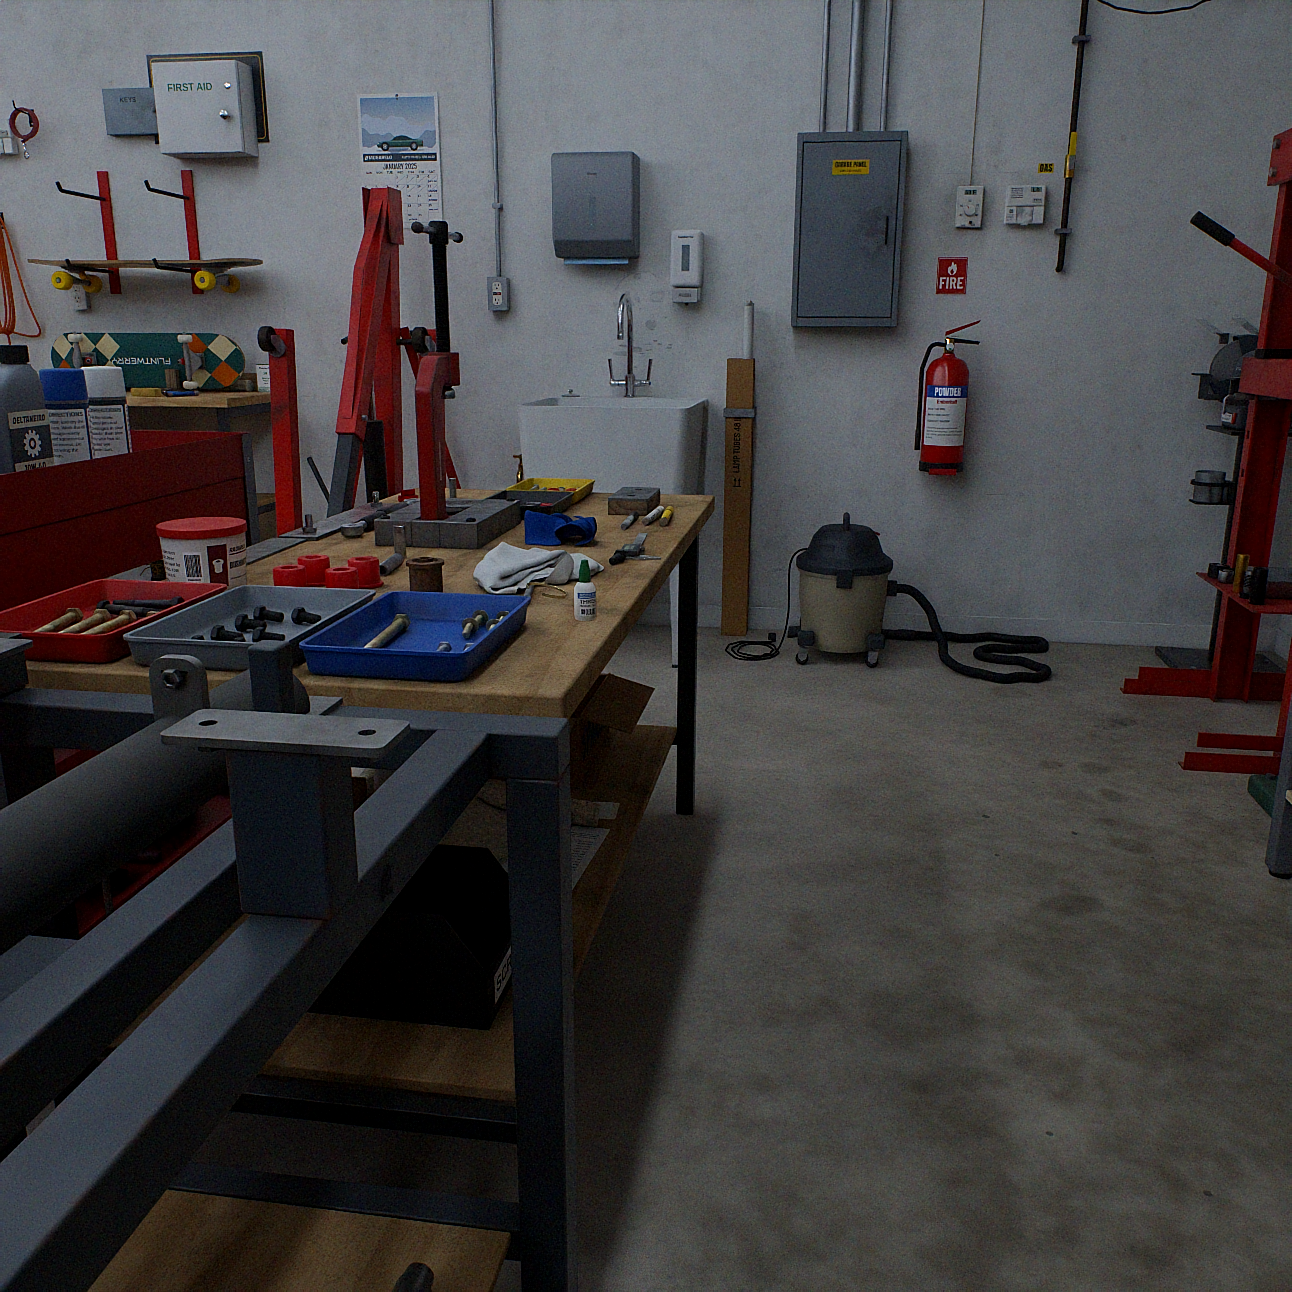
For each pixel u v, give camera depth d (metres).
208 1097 0.569
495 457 4.337
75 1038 0.614
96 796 0.773
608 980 1.989
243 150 4.071
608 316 4.134
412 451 4.381
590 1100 1.679
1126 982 1.991
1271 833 2.384
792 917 2.206
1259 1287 1.355
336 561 1.795
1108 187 3.775
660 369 4.155
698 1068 1.753
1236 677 3.514
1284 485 3.929
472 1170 1.538
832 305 3.912
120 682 1.215
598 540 1.986
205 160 4.215
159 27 4.116
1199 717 3.368
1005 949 2.096
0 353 1.654
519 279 4.150
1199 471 3.731
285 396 3.811
